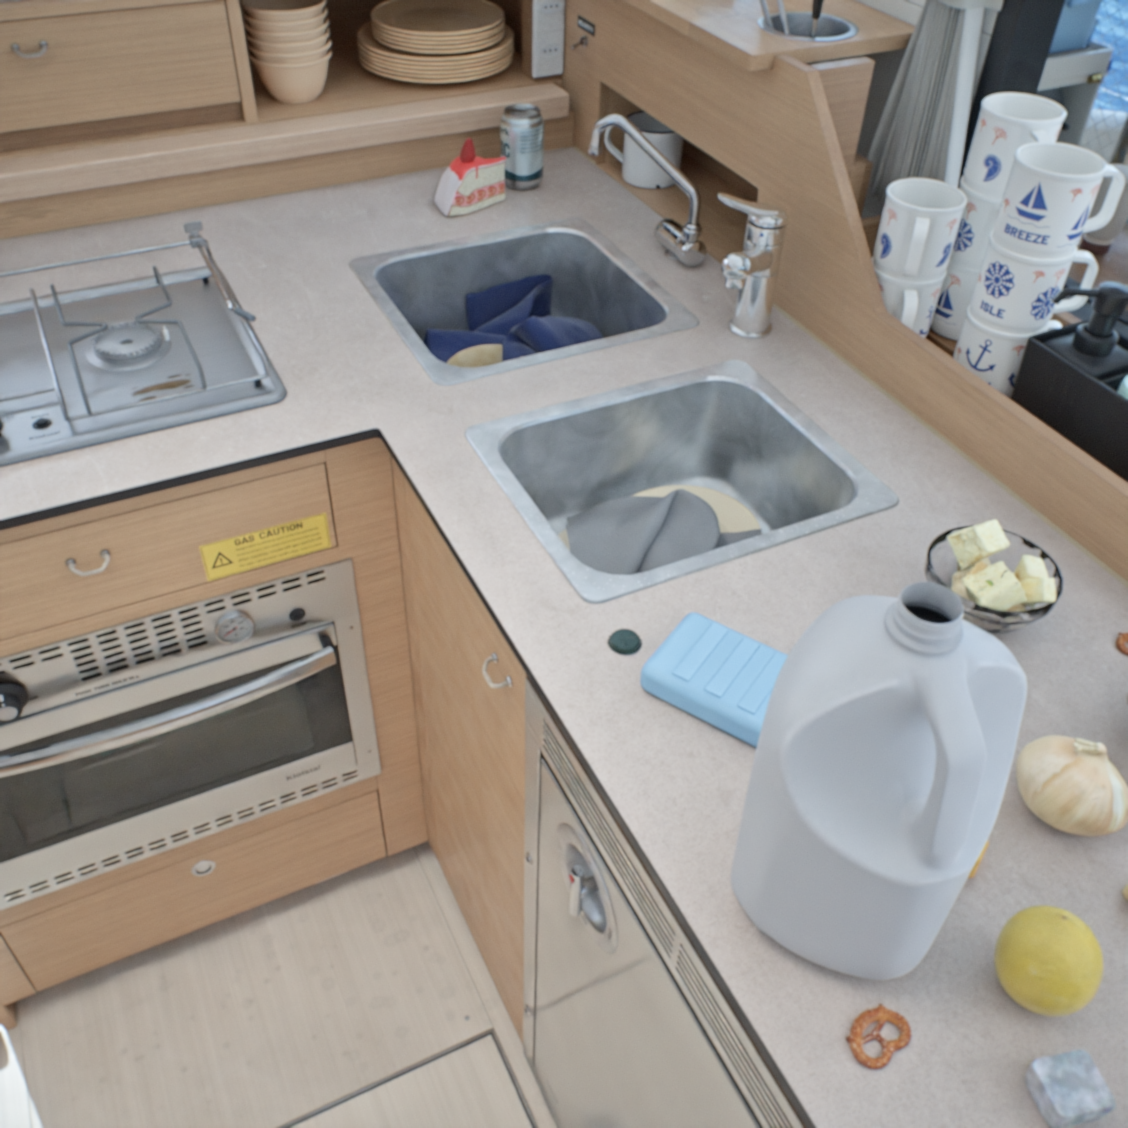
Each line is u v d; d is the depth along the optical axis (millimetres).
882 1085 679
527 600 998
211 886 1590
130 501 1134
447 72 1704
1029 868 799
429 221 1590
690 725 892
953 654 596
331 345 1324
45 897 1448
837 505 1184
